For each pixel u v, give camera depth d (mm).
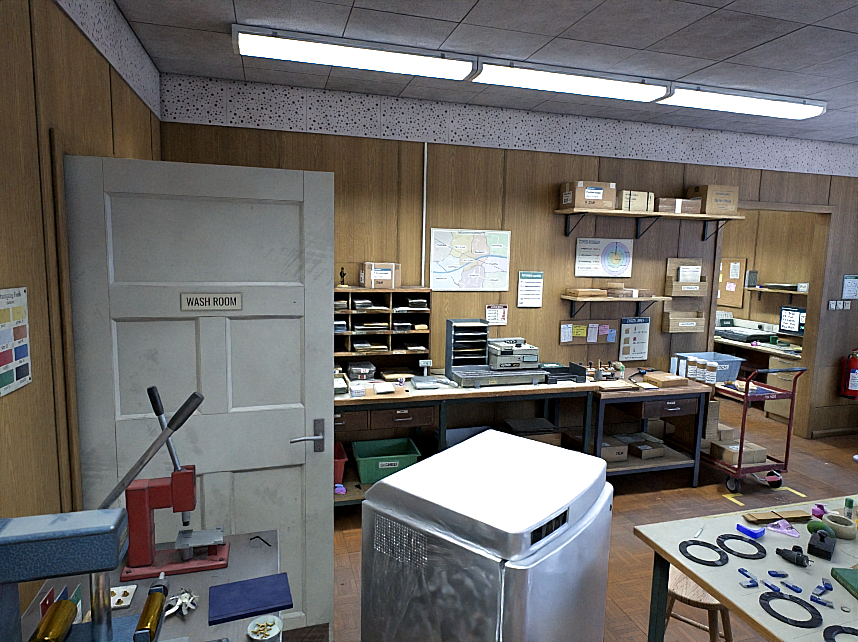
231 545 1718
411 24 2526
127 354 1899
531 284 4201
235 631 1336
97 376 1868
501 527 1535
